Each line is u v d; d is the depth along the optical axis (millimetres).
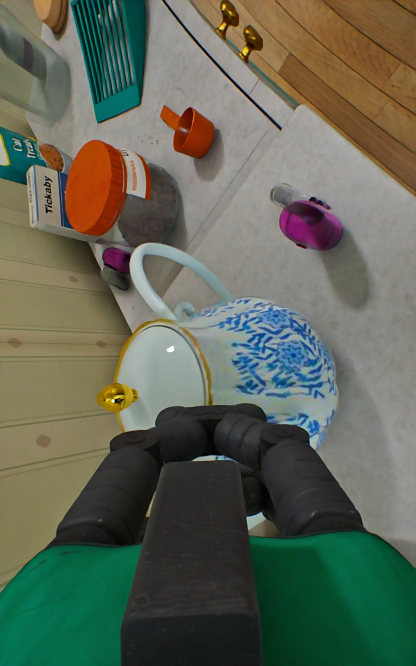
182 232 490
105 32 564
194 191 477
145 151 549
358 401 309
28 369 438
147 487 118
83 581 71
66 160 628
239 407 168
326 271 331
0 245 550
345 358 317
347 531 79
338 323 322
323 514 94
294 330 272
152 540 51
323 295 332
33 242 597
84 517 96
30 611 69
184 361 228
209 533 51
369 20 1153
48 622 67
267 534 365
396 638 64
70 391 450
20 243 578
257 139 412
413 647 64
